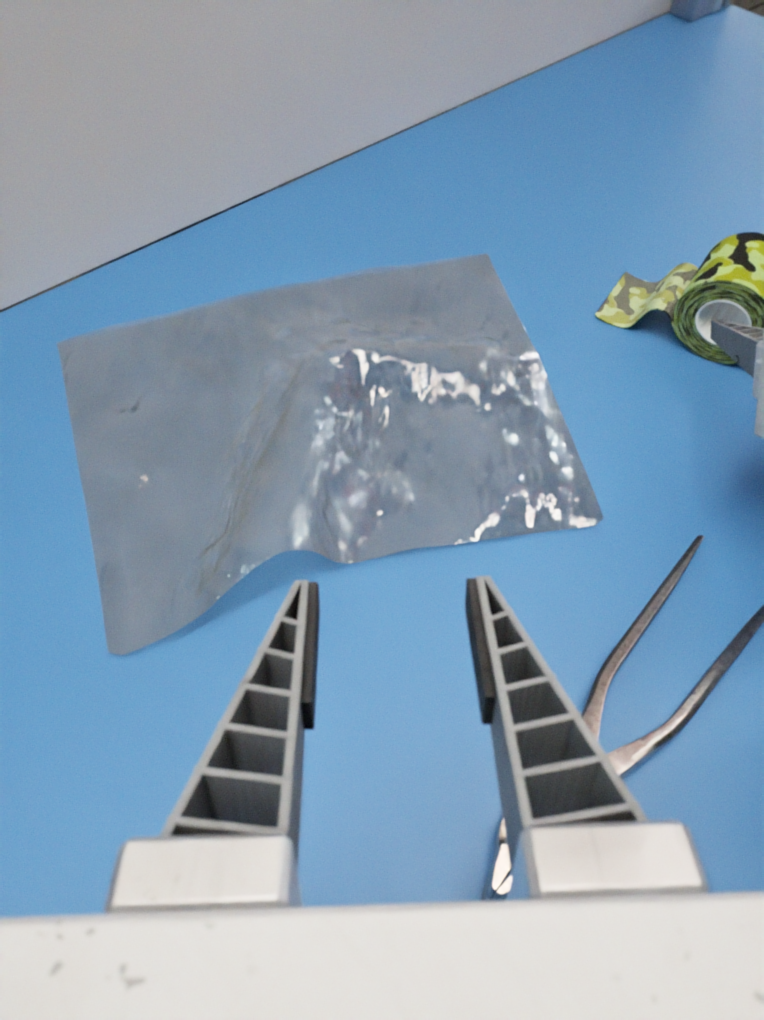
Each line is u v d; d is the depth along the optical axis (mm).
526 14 620
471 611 163
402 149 600
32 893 299
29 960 91
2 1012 87
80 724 338
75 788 322
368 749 329
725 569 377
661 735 312
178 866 112
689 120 616
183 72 476
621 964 90
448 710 339
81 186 481
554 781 131
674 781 319
